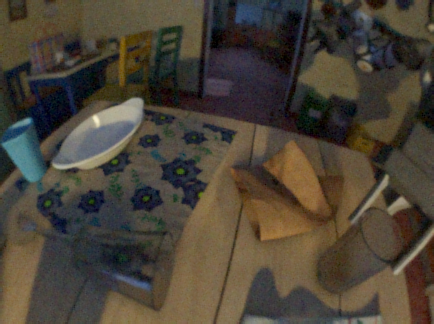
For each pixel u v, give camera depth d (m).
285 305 0.176
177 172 0.318
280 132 0.435
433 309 0.499
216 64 3.892
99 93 1.471
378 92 1.756
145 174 0.309
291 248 0.233
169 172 0.316
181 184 0.300
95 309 0.150
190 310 0.170
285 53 3.854
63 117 2.039
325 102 1.840
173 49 1.782
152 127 0.406
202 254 0.223
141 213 0.254
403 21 1.073
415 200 0.114
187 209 0.268
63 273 0.171
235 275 0.205
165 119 0.434
